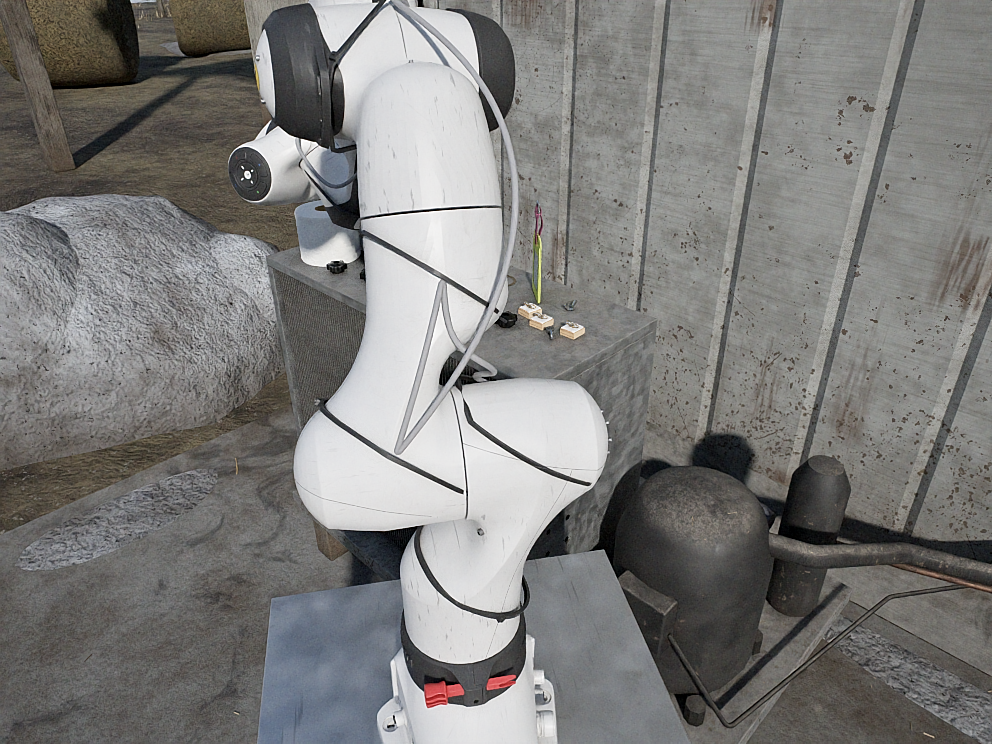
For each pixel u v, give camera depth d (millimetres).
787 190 1395
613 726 743
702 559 1105
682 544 1113
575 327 1162
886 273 1321
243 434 2224
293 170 968
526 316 1229
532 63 1717
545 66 1694
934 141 1192
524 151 1836
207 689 1456
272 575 1720
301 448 552
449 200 514
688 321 1669
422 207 512
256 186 942
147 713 1412
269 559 1766
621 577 1172
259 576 1718
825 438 1529
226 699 1436
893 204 1270
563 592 899
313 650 828
